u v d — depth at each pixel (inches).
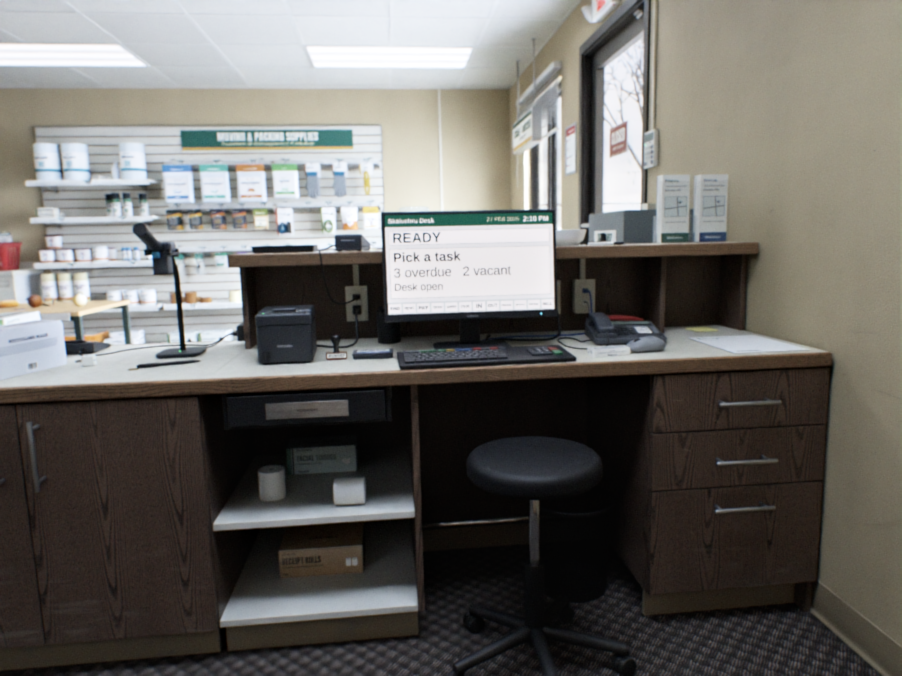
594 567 77.10
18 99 223.25
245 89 230.70
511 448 65.03
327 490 74.34
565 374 66.31
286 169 228.69
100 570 64.26
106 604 64.83
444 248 73.57
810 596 74.44
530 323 88.81
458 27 169.65
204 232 235.51
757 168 82.75
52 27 162.80
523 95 205.87
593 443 88.90
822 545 72.88
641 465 71.86
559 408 91.04
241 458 79.45
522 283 74.77
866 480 65.68
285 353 69.01
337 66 204.35
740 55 85.66
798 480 71.23
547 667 60.54
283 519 66.82
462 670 62.10
